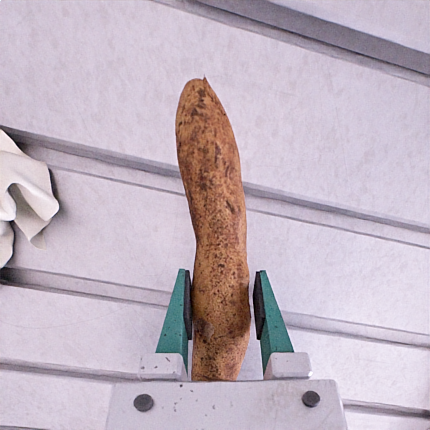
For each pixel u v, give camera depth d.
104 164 0.121
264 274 0.121
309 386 0.084
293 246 0.133
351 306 0.150
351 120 0.109
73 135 0.107
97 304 0.142
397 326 0.158
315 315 0.152
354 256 0.137
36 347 0.152
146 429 0.075
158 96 0.103
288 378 0.096
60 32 0.093
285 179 0.118
